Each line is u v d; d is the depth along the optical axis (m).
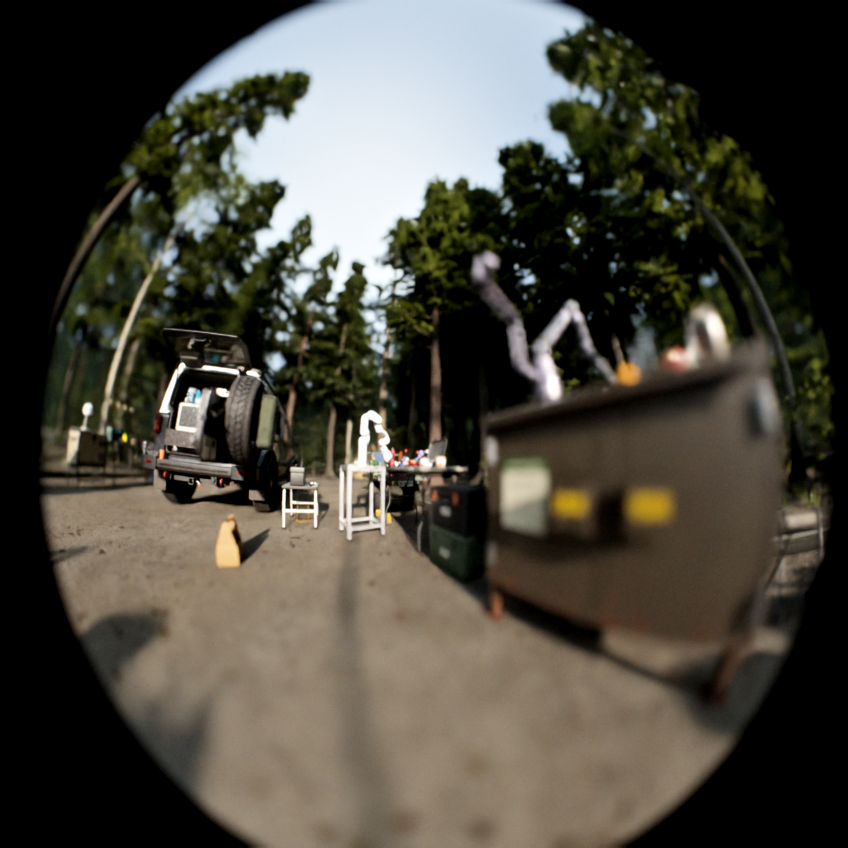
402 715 0.311
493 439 0.904
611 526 0.432
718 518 0.166
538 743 0.187
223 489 2.955
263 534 1.436
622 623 0.323
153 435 2.508
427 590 1.043
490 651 0.564
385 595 0.958
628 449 0.416
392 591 1.007
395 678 0.443
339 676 0.404
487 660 0.518
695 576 0.186
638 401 0.392
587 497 0.468
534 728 0.233
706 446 0.217
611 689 0.245
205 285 3.286
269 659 0.357
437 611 0.844
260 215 4.457
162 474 0.994
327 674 0.397
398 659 0.530
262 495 1.904
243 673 0.250
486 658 0.531
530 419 0.735
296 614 0.639
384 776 0.133
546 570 0.595
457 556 1.198
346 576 1.102
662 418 0.330
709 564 0.160
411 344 7.208
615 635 0.442
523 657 0.504
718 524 0.163
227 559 0.762
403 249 7.713
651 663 0.237
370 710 0.311
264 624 0.499
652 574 0.295
